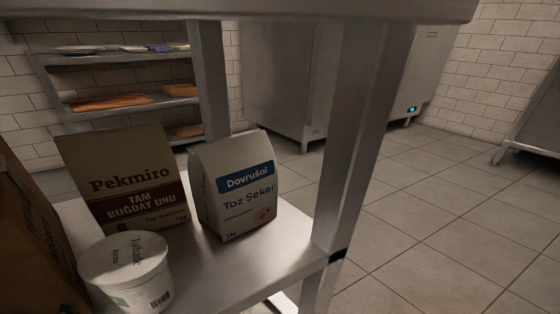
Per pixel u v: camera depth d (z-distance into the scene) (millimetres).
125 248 264
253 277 340
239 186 347
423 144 1984
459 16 192
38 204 316
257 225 418
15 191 256
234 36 1725
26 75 1305
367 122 247
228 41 1723
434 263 1005
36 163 1539
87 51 1219
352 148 265
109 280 231
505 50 1747
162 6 97
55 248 278
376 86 225
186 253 374
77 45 1327
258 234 409
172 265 356
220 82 468
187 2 101
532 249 1071
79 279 308
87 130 1583
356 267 987
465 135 2139
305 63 1405
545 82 1365
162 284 274
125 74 1525
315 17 133
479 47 1844
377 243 1094
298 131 1677
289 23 1376
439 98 2175
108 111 1368
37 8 81
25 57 1267
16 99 1335
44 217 308
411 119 2428
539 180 1548
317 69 1367
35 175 1538
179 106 1795
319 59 1338
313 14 131
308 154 1810
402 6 158
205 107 493
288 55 1475
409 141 2030
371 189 1444
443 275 957
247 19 118
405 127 2299
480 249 1069
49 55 1233
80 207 462
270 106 1794
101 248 263
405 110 2118
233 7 110
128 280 231
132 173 342
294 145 1937
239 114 2079
